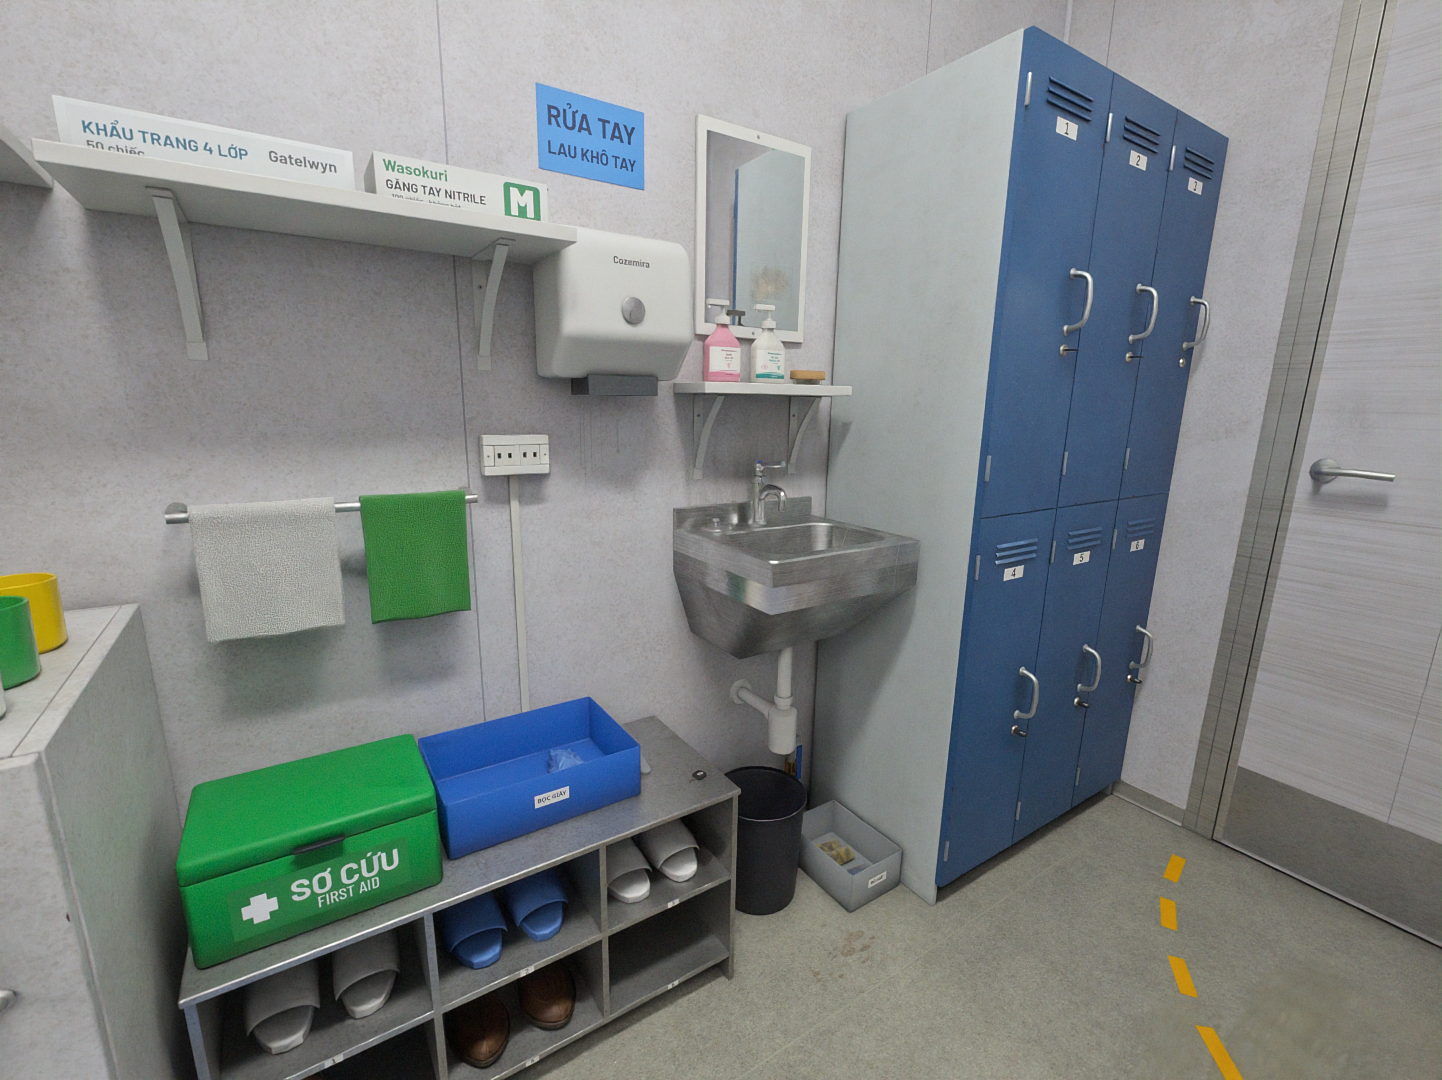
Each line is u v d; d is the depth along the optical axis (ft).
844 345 5.115
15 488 2.836
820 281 5.052
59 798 1.904
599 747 4.434
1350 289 4.664
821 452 5.398
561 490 4.218
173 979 2.857
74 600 3.014
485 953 3.436
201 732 3.387
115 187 2.485
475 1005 3.687
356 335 3.429
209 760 3.430
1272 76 4.899
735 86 4.346
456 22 3.406
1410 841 4.705
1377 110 4.454
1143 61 5.589
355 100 3.235
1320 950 4.623
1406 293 4.435
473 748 4.111
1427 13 4.218
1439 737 4.530
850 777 5.598
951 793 4.716
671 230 4.292
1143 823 6.014
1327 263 4.751
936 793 4.823
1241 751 5.525
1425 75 4.255
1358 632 4.826
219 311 3.103
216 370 3.139
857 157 4.802
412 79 3.348
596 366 3.791
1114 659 5.782
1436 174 4.263
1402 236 4.422
